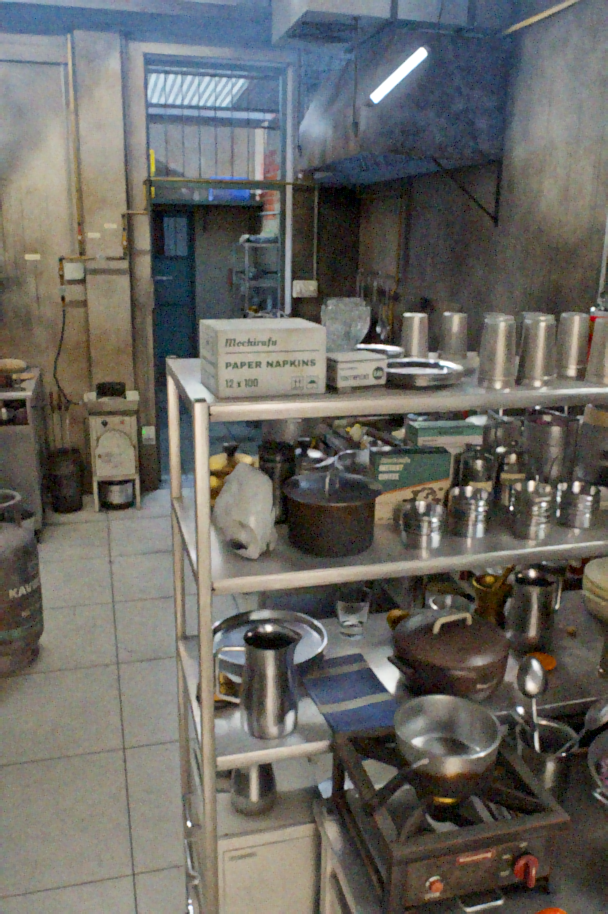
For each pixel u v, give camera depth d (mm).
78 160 4930
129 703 3076
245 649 1478
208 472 1284
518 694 1654
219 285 9045
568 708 1630
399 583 3486
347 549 1438
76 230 5039
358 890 1252
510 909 1219
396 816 1382
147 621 3732
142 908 2132
